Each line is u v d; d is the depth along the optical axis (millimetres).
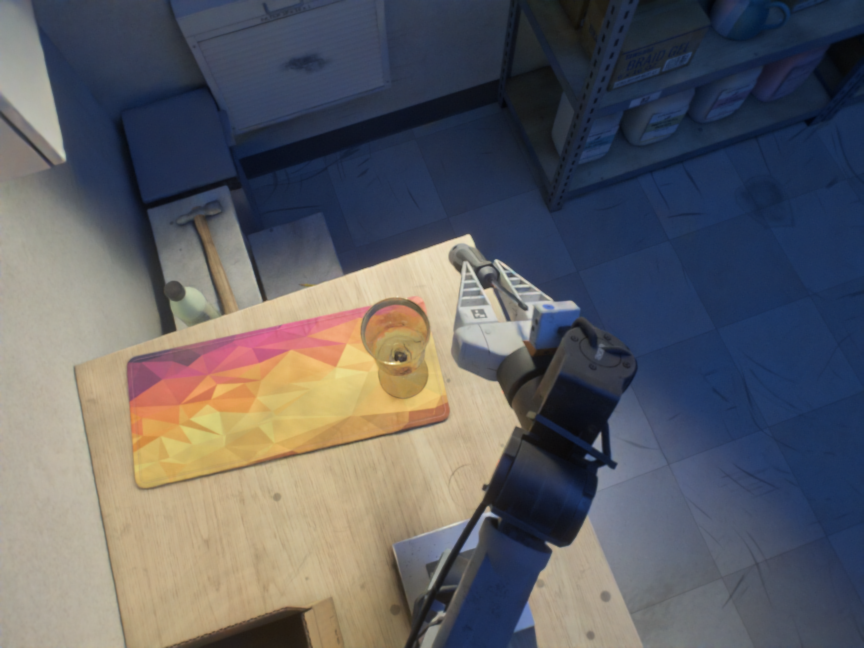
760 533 1771
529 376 572
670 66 1626
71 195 1254
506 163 2144
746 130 2055
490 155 2154
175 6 1445
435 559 896
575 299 1991
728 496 1802
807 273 2007
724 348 1936
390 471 952
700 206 2085
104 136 1605
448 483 946
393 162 2151
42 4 1374
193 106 1671
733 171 2123
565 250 2043
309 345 1011
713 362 1923
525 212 2086
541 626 885
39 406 878
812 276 2004
